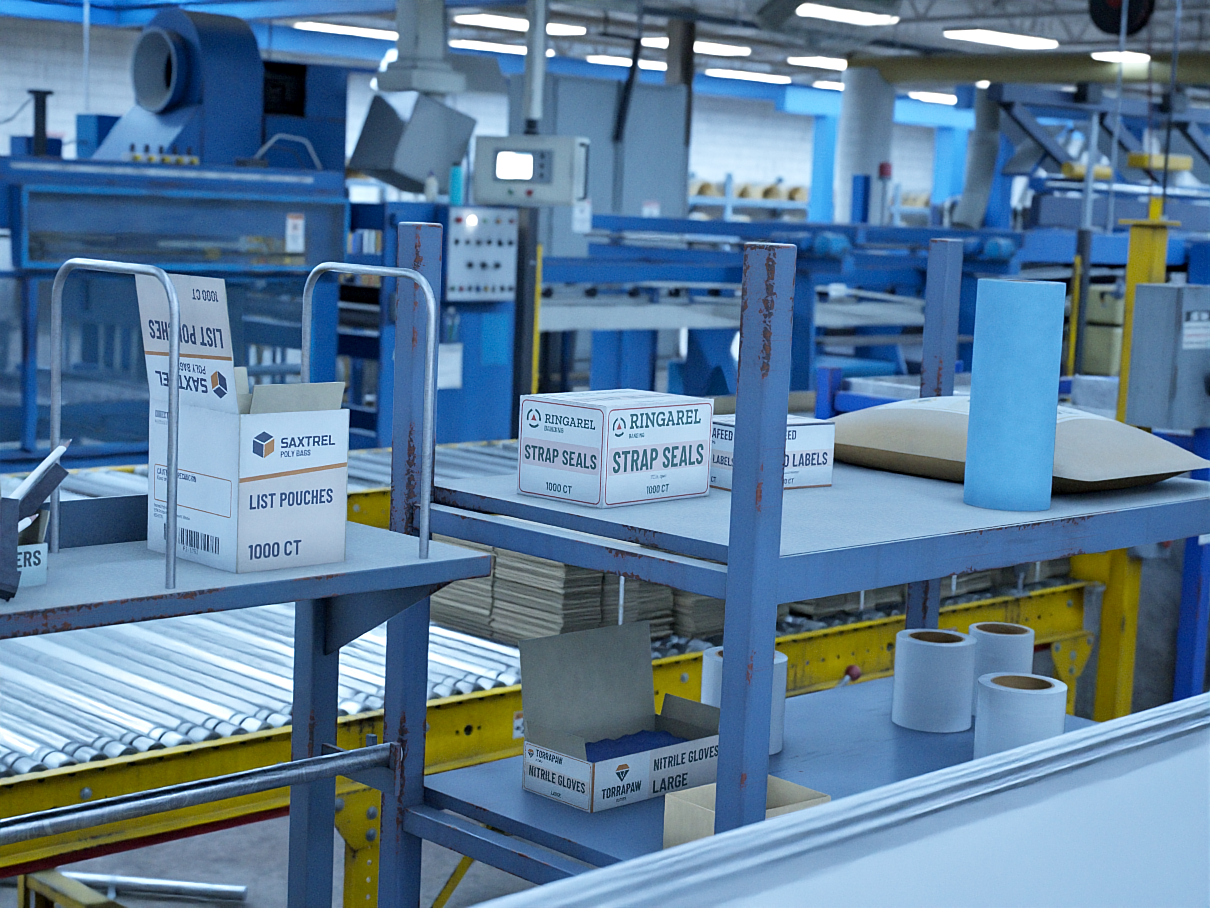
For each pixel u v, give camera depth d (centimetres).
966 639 292.0
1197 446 556.6
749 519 204.0
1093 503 256.2
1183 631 562.9
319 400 204.6
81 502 211.3
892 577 220.2
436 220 1141.2
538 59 1155.7
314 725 236.3
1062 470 255.9
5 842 195.9
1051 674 601.9
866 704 302.9
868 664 493.3
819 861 133.2
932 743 282.2
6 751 343.7
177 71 1163.8
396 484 245.2
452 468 728.0
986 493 247.2
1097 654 590.1
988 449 246.6
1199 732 169.6
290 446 203.1
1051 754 149.1
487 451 783.1
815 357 1695.3
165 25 1184.3
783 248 201.0
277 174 1098.8
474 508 241.2
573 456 235.7
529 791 250.8
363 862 384.0
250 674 408.8
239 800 366.0
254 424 199.7
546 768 248.3
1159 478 272.0
